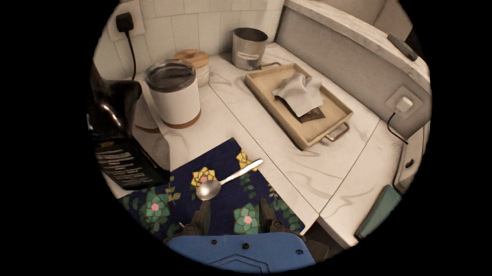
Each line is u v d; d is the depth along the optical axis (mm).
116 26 279
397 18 1408
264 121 373
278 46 688
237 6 463
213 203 233
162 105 257
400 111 415
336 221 244
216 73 466
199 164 272
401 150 393
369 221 231
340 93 526
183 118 294
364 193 289
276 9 574
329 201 269
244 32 513
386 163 352
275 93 436
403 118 413
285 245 89
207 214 145
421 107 366
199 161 276
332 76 564
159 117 322
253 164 285
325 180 297
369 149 375
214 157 288
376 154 367
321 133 373
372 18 1487
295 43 633
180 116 286
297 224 233
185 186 241
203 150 293
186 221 206
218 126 338
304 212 249
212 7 415
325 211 255
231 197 245
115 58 329
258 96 419
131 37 327
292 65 548
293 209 250
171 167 258
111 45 303
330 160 332
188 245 82
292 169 302
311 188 281
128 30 291
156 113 327
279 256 79
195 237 91
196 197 234
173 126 305
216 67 487
